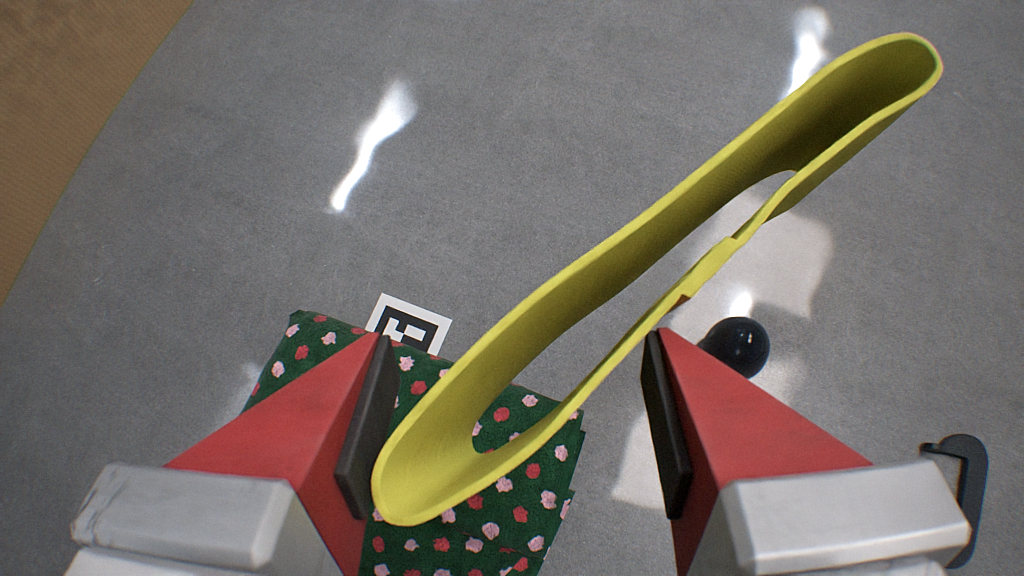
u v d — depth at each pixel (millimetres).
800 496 53
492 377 113
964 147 424
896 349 380
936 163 423
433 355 405
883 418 365
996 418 351
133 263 485
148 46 668
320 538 64
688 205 96
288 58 541
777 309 402
